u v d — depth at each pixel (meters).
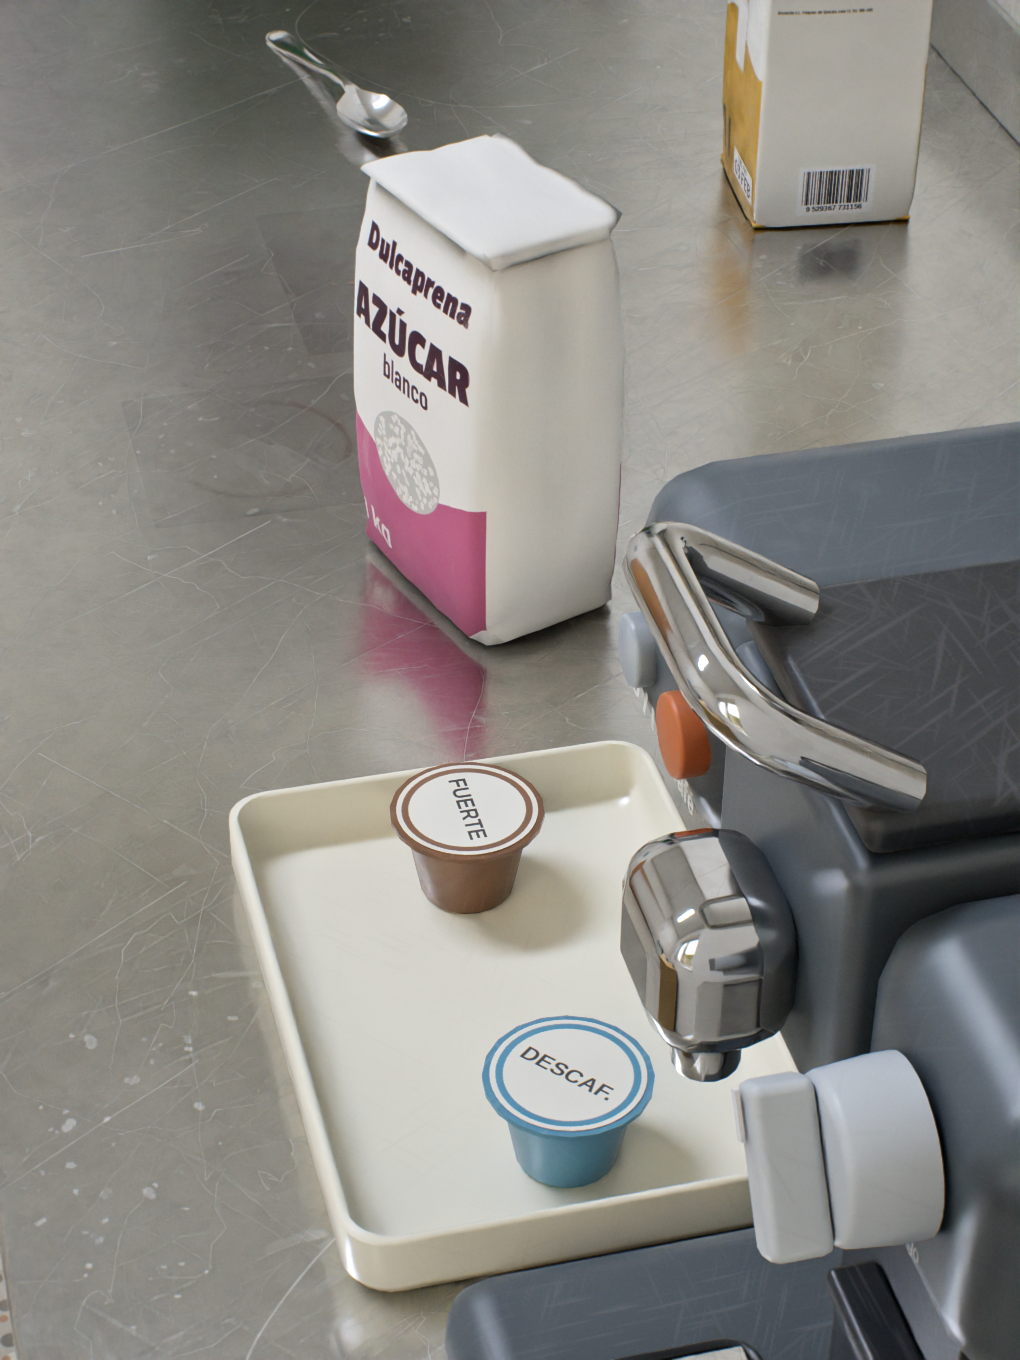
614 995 0.820
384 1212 0.753
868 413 1.081
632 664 0.569
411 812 0.838
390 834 0.876
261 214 1.205
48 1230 0.752
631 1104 0.744
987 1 1.271
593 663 0.954
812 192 1.189
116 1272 0.741
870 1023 0.485
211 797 0.896
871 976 0.478
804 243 1.188
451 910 0.846
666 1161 0.768
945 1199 0.443
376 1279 0.728
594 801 0.889
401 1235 0.722
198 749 0.915
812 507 0.549
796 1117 0.444
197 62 1.324
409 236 0.913
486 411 0.903
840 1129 0.439
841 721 0.480
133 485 1.038
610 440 0.932
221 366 1.105
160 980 0.829
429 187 0.907
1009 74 1.258
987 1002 0.444
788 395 1.091
